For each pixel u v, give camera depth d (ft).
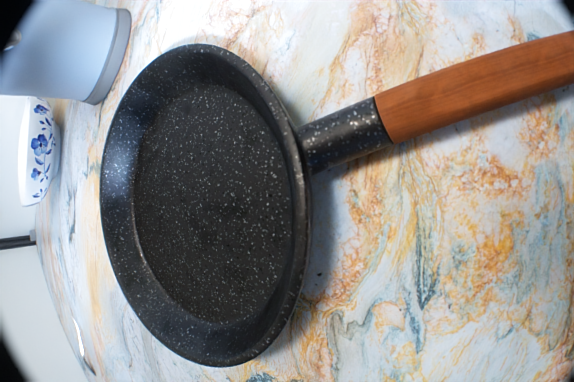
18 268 2.069
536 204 0.386
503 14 0.373
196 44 0.590
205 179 0.726
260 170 0.639
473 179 0.447
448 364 0.470
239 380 0.754
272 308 0.588
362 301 0.561
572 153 0.339
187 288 0.796
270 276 0.643
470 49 0.423
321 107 0.580
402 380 0.519
